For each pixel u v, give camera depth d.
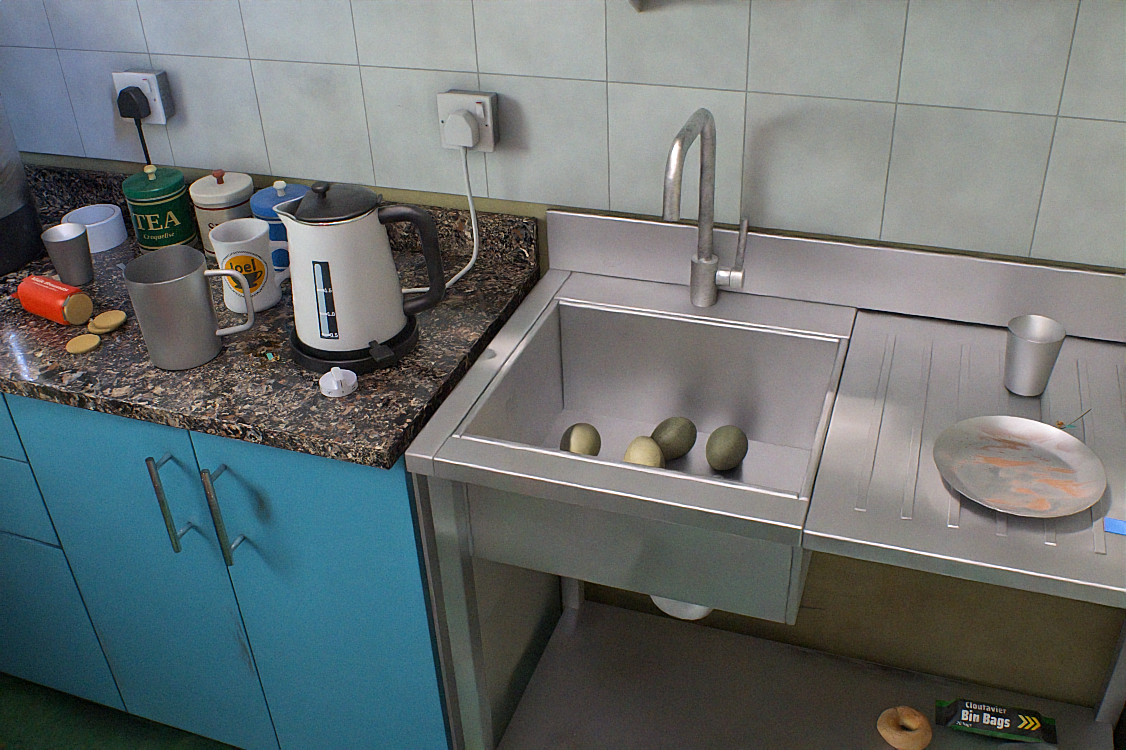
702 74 1.457
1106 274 1.401
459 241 1.723
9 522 1.741
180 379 1.452
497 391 1.415
